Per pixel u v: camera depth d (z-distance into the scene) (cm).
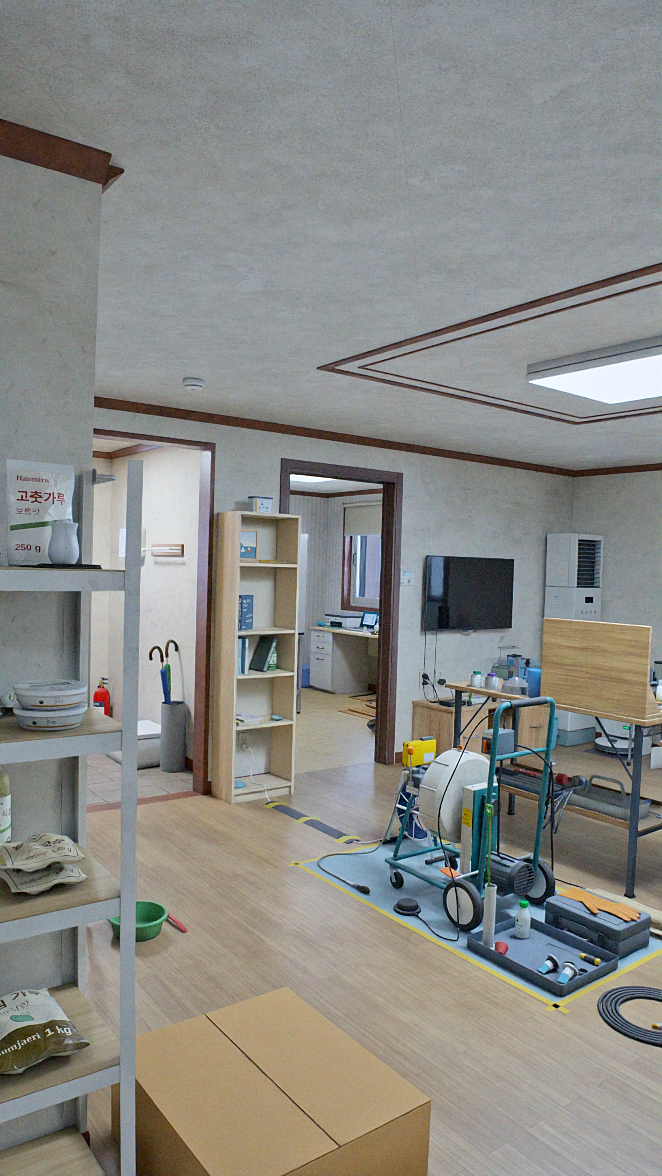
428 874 361.0
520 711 585.0
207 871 357.2
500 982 265.1
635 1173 176.1
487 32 123.2
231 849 386.2
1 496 160.5
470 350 313.3
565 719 635.0
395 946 290.1
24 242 160.7
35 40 127.4
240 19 122.0
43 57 132.1
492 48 127.3
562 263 219.8
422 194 181.6
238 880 348.1
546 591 651.5
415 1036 232.4
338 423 485.8
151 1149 166.7
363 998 253.4
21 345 161.5
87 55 131.6
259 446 490.0
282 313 273.9
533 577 651.8
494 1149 184.6
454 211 189.9
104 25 123.7
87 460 171.0
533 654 655.9
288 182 177.7
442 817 323.5
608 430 477.4
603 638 347.1
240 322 285.6
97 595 647.8
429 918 314.6
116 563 640.8
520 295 247.6
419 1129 167.0
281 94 142.9
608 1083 210.2
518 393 386.8
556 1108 199.9
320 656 879.0
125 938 143.1
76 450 169.4
